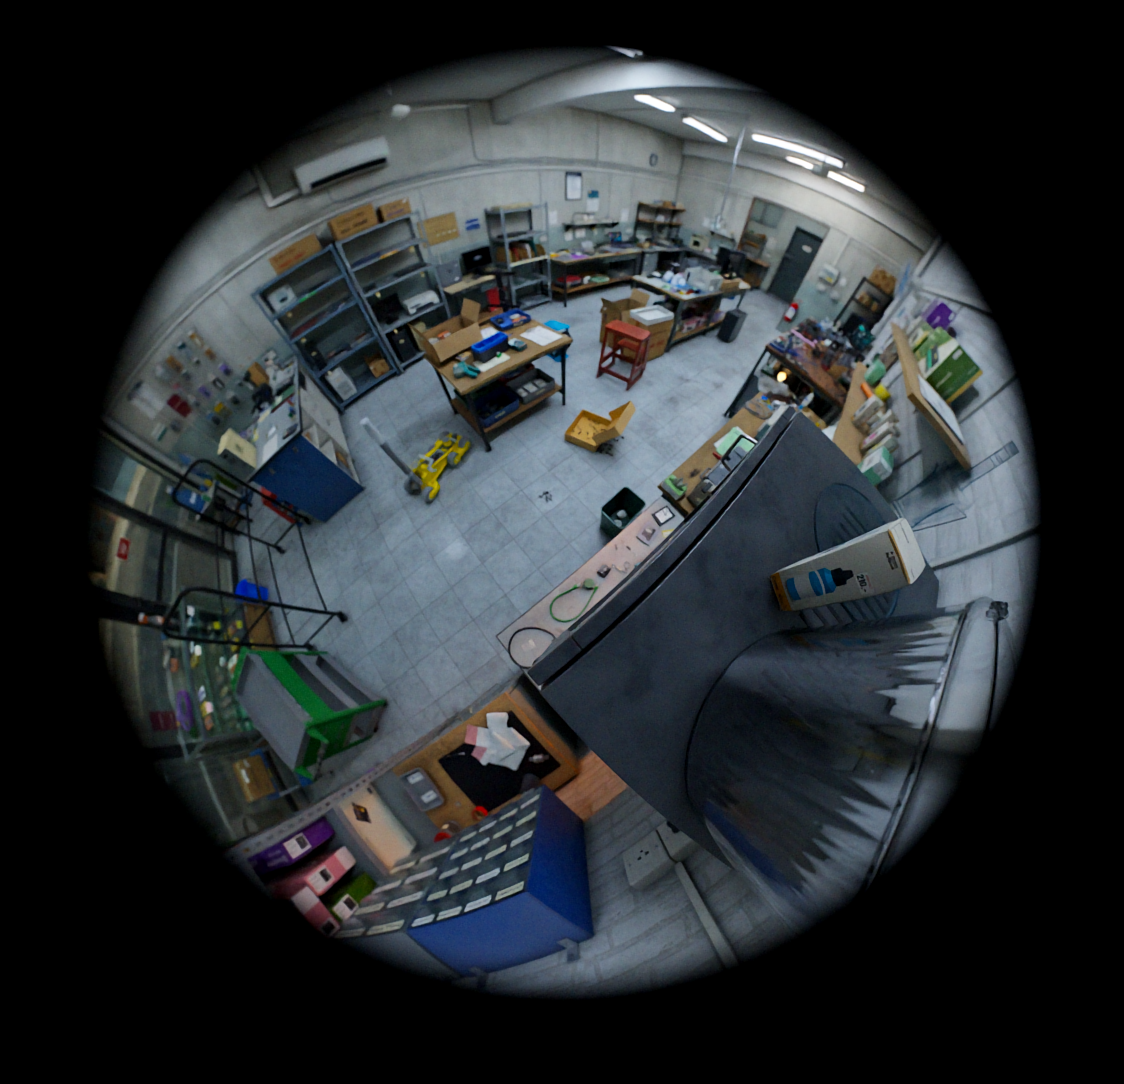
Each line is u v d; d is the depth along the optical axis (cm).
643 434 233.9
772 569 22.7
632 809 40.2
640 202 271.9
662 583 22.6
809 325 195.0
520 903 16.4
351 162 72.9
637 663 20.0
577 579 108.1
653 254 333.1
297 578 181.0
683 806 14.5
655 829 31.0
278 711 79.8
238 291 97.8
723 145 147.0
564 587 106.9
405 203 131.1
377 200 125.9
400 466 173.8
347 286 181.1
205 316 85.0
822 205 135.0
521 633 99.7
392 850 45.8
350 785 49.6
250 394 176.1
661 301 294.4
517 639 98.8
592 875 26.4
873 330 167.6
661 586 22.5
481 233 225.1
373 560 189.0
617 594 22.8
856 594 12.6
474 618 172.9
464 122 91.1
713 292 236.4
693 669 19.5
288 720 78.8
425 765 68.0
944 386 26.0
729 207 242.3
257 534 198.9
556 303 350.7
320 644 159.6
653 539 114.4
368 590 179.1
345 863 27.3
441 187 149.8
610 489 211.0
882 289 134.8
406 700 148.2
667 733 17.5
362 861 30.9
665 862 21.2
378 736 135.3
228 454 99.0
